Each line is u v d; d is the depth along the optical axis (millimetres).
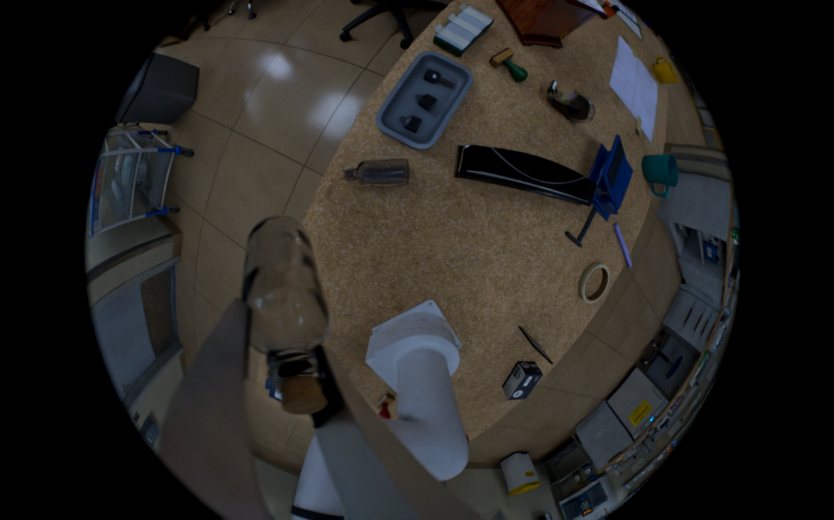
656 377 1465
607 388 1746
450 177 356
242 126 957
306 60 881
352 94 966
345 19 810
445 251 388
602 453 1263
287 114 969
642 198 370
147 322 880
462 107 324
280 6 702
